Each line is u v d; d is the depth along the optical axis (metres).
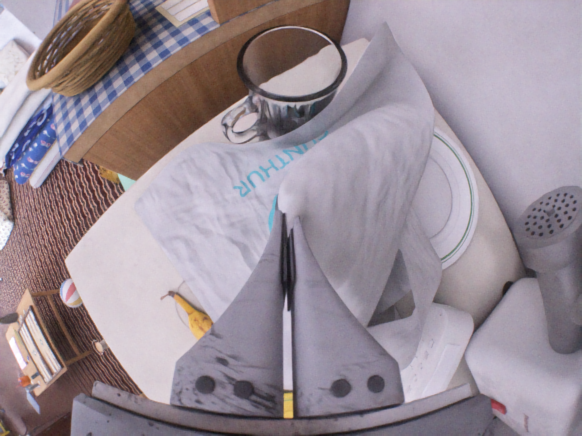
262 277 0.072
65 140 0.199
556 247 0.085
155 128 0.299
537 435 0.075
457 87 0.241
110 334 0.257
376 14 0.258
